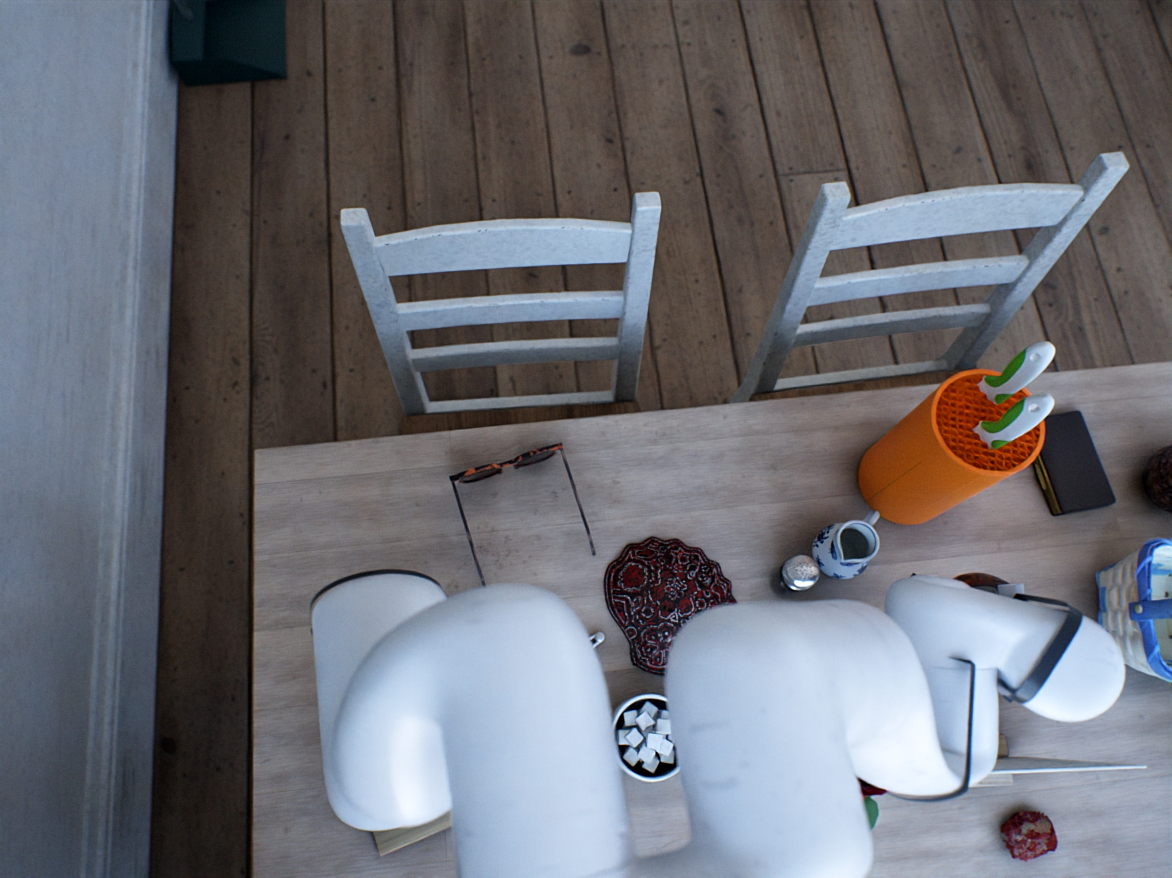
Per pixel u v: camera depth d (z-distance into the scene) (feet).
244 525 5.894
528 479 3.462
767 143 6.915
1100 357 6.344
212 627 5.682
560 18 7.242
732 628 1.400
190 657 5.622
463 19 7.261
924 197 3.441
